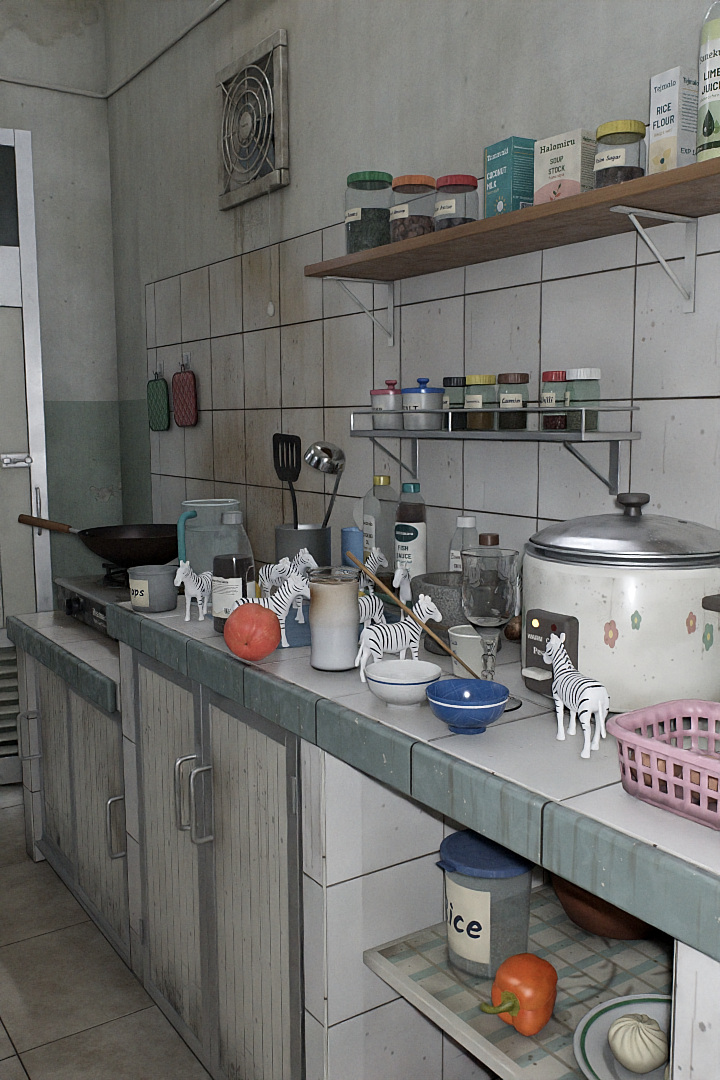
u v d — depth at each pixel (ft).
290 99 7.412
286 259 7.591
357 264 5.719
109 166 10.709
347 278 6.221
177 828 5.540
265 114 7.596
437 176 6.019
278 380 7.840
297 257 7.449
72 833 7.383
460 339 5.911
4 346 9.692
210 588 5.603
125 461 10.982
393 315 6.448
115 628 5.977
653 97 4.183
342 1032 4.301
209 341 8.860
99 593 7.614
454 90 5.827
